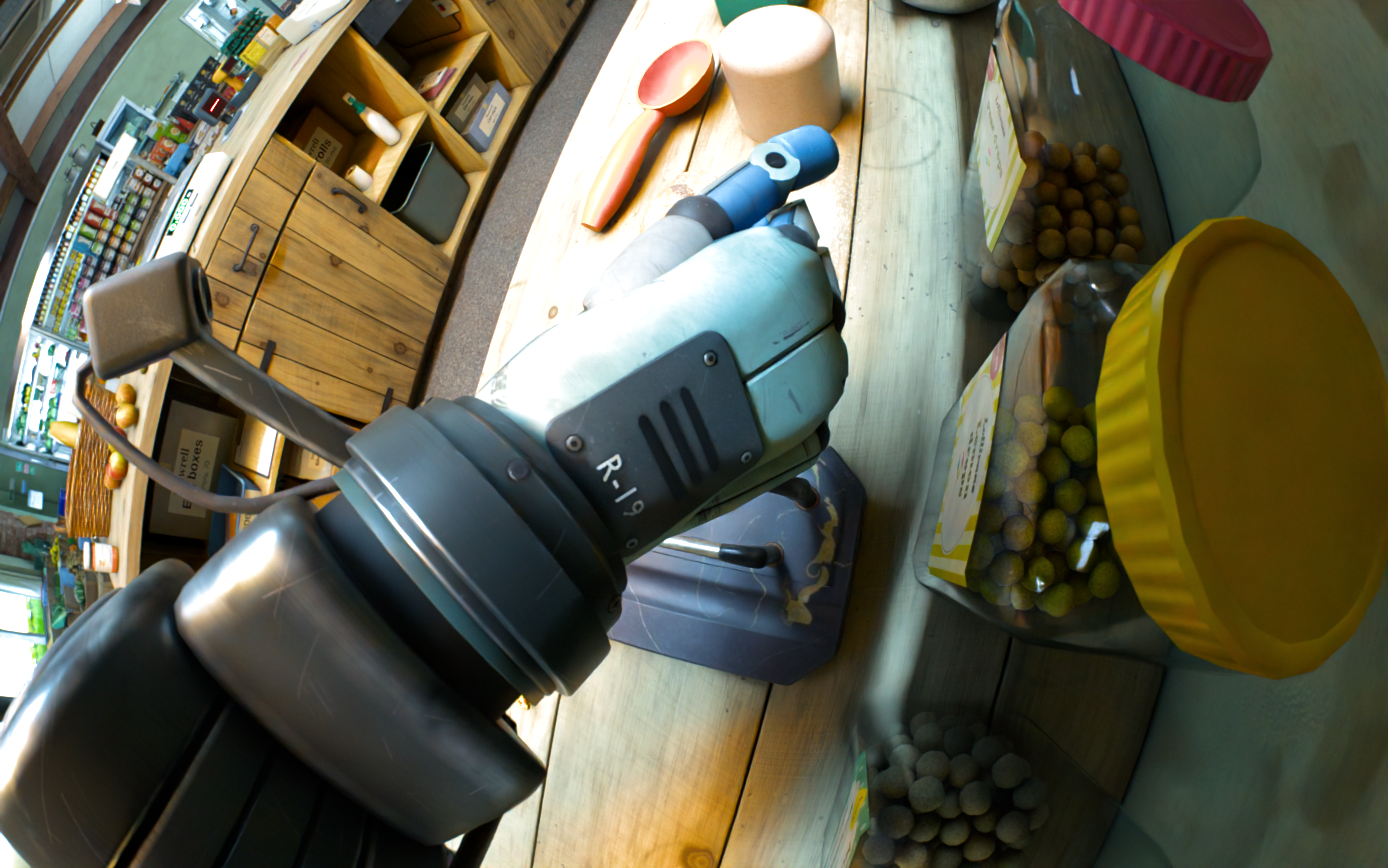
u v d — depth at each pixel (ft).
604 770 0.878
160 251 2.297
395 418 0.242
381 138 4.058
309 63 2.685
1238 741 0.345
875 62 1.060
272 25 3.169
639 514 0.313
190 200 2.378
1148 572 0.203
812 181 0.426
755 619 0.814
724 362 0.323
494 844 0.897
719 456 0.341
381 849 0.175
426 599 0.209
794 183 0.416
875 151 1.002
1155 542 0.189
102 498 2.257
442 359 5.180
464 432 0.246
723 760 0.823
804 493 0.655
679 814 0.817
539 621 0.222
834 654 0.758
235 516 3.405
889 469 0.859
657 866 0.797
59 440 1.987
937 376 0.867
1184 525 0.170
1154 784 0.504
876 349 0.912
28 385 7.335
